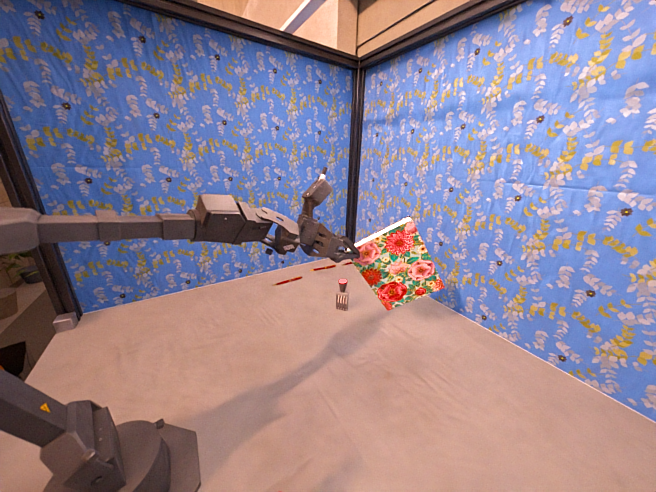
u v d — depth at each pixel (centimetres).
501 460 41.5
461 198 75.0
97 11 59.5
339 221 121.0
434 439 44.3
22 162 58.1
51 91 59.1
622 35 44.8
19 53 55.0
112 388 51.7
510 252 65.8
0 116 53.7
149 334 67.5
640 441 45.2
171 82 70.8
